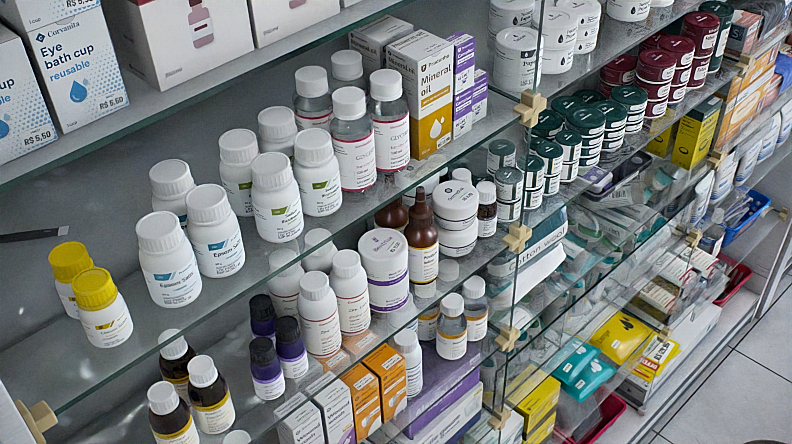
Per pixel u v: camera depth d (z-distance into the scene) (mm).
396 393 1035
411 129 808
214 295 1128
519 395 1477
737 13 1361
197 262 697
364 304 885
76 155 867
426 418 1162
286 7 606
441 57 770
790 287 2481
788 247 2192
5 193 828
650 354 2042
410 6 1141
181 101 933
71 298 650
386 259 877
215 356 1192
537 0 1027
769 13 1358
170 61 555
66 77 507
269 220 716
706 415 2131
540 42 898
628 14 1043
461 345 1113
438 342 1120
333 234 1260
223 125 995
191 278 667
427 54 759
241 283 1158
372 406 1009
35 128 505
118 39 570
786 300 2440
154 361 1103
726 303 2277
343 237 1283
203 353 1169
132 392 1101
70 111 520
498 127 1467
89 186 897
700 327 2113
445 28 1221
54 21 483
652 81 1188
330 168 734
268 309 850
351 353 1019
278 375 826
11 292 888
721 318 2234
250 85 997
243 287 1165
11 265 872
